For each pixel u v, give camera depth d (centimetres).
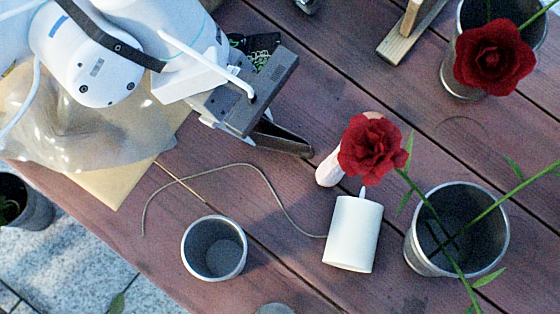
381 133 84.1
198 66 103.6
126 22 96.4
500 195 130.3
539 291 127.0
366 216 122.8
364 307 127.0
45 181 132.3
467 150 131.9
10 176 184.3
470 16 121.6
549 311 126.3
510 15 119.3
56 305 199.3
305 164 132.0
